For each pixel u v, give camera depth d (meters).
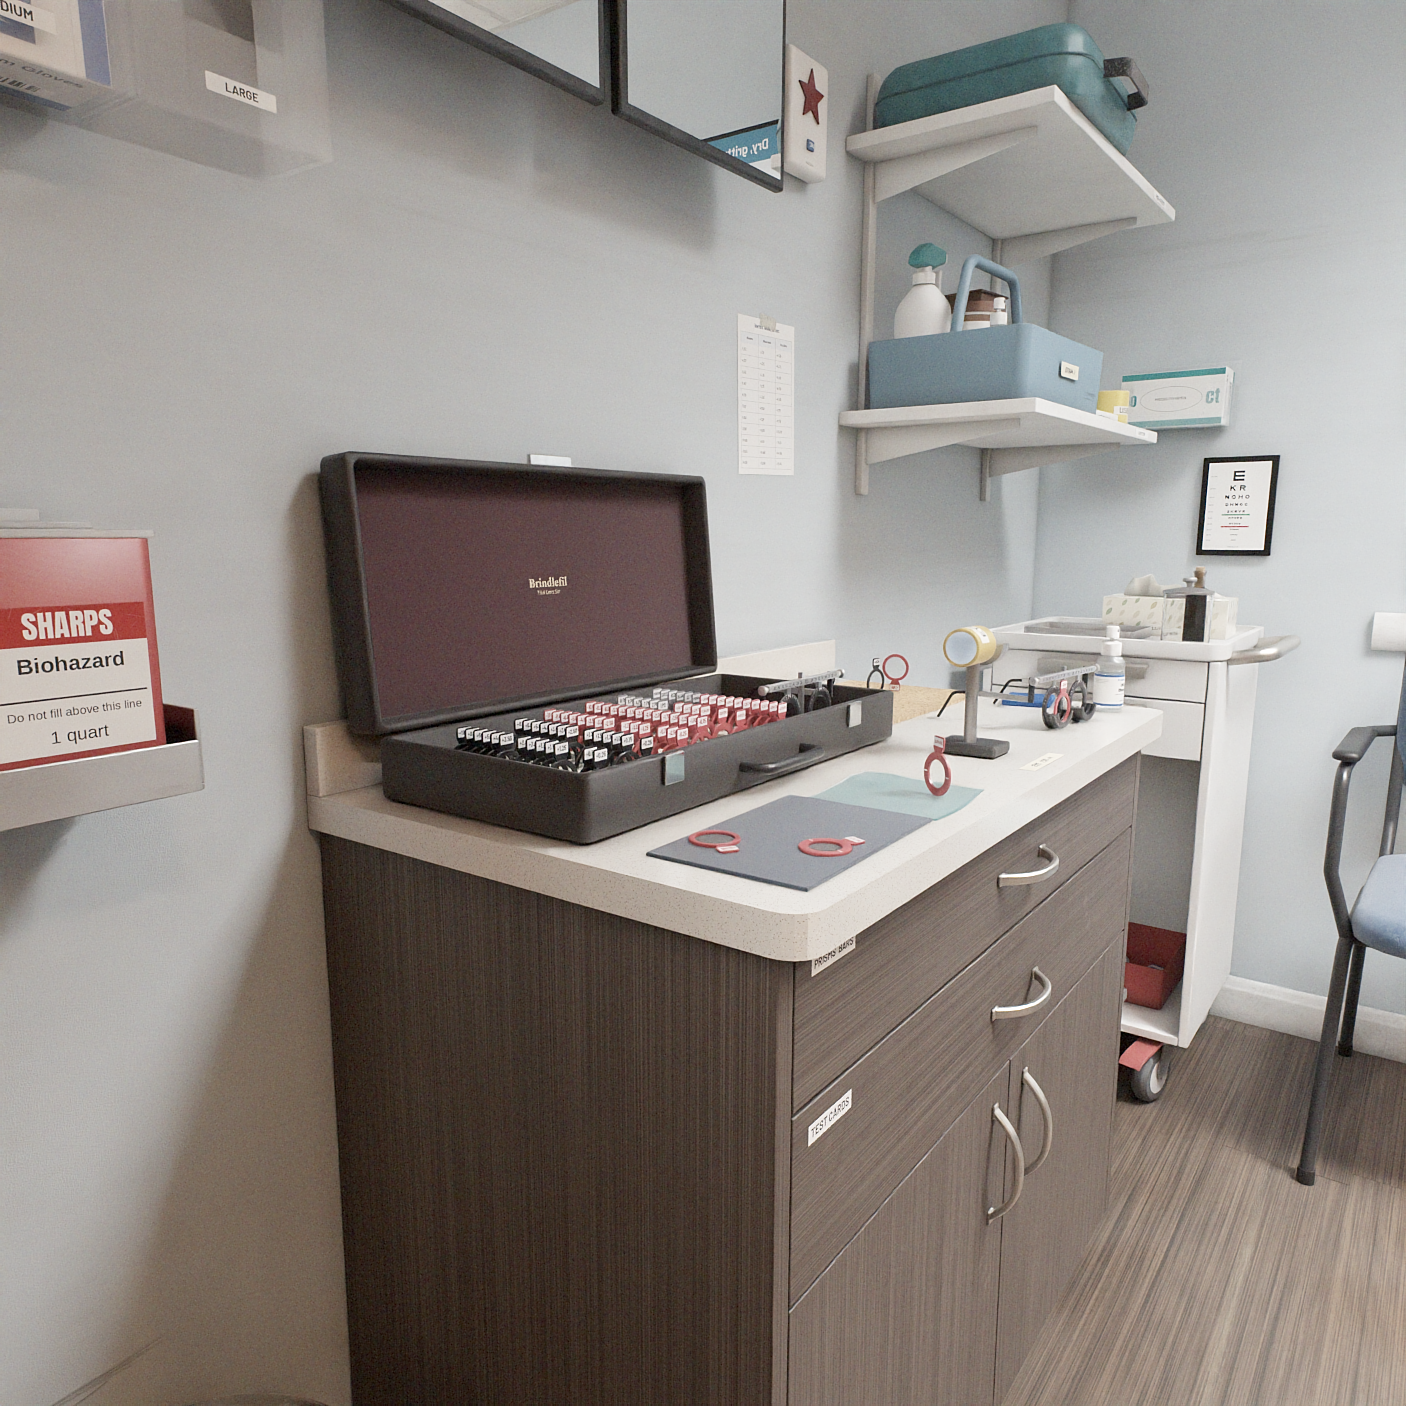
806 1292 0.723
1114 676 1.301
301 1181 0.943
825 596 1.603
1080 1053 1.254
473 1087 0.839
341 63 0.864
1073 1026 1.216
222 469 0.816
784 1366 0.706
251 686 0.854
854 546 1.661
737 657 1.385
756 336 1.381
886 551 1.754
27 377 0.703
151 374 0.767
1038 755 1.063
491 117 0.993
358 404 0.908
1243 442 2.078
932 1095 0.876
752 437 1.397
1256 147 2.000
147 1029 0.815
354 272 0.892
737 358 1.353
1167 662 1.771
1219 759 1.810
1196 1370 1.307
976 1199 0.995
